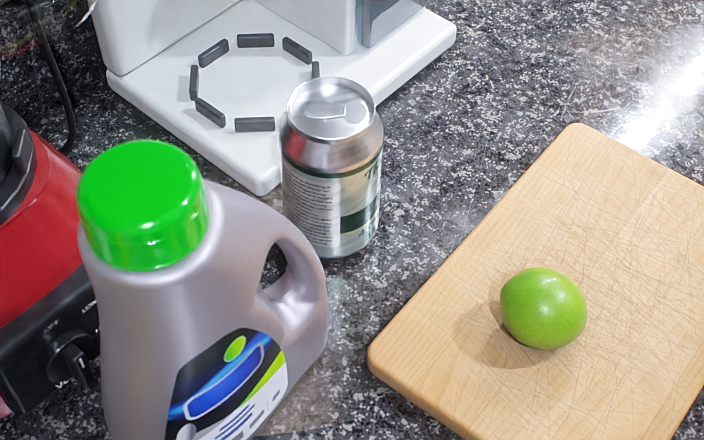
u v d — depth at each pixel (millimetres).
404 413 558
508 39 779
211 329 425
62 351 507
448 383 554
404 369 560
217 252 396
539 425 537
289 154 553
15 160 473
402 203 663
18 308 493
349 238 603
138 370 434
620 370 561
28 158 486
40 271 496
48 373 509
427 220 653
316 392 567
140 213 366
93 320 529
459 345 571
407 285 618
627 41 780
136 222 363
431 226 650
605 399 548
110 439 545
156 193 372
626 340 575
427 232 647
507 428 536
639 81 749
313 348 558
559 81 747
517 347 570
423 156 692
